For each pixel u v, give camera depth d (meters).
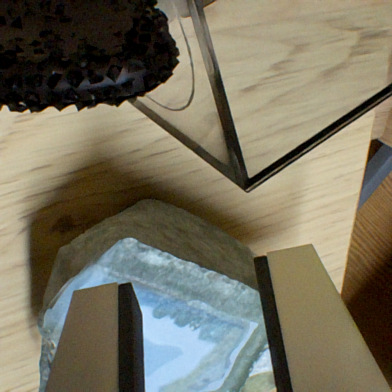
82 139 0.270
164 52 0.093
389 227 1.273
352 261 1.260
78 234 0.286
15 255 0.276
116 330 0.122
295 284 0.122
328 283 0.120
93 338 0.122
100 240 0.244
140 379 0.120
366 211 1.224
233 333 0.279
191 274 0.258
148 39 0.093
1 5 0.103
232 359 0.285
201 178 0.306
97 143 0.273
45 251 0.282
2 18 0.101
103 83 0.091
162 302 0.257
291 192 0.336
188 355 0.274
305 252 0.126
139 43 0.094
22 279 0.282
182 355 0.272
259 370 0.301
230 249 0.294
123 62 0.091
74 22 0.101
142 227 0.263
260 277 0.124
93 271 0.240
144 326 0.258
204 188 0.309
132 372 0.116
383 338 1.406
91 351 0.120
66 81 0.091
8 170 0.260
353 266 1.268
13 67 0.092
